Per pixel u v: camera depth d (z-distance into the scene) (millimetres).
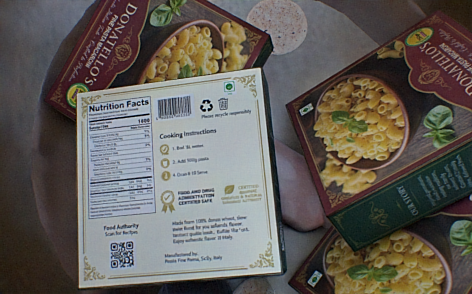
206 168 283
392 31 388
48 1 350
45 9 350
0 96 332
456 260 235
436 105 260
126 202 288
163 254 277
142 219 284
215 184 280
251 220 272
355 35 395
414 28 325
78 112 306
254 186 276
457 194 250
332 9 401
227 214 275
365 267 279
